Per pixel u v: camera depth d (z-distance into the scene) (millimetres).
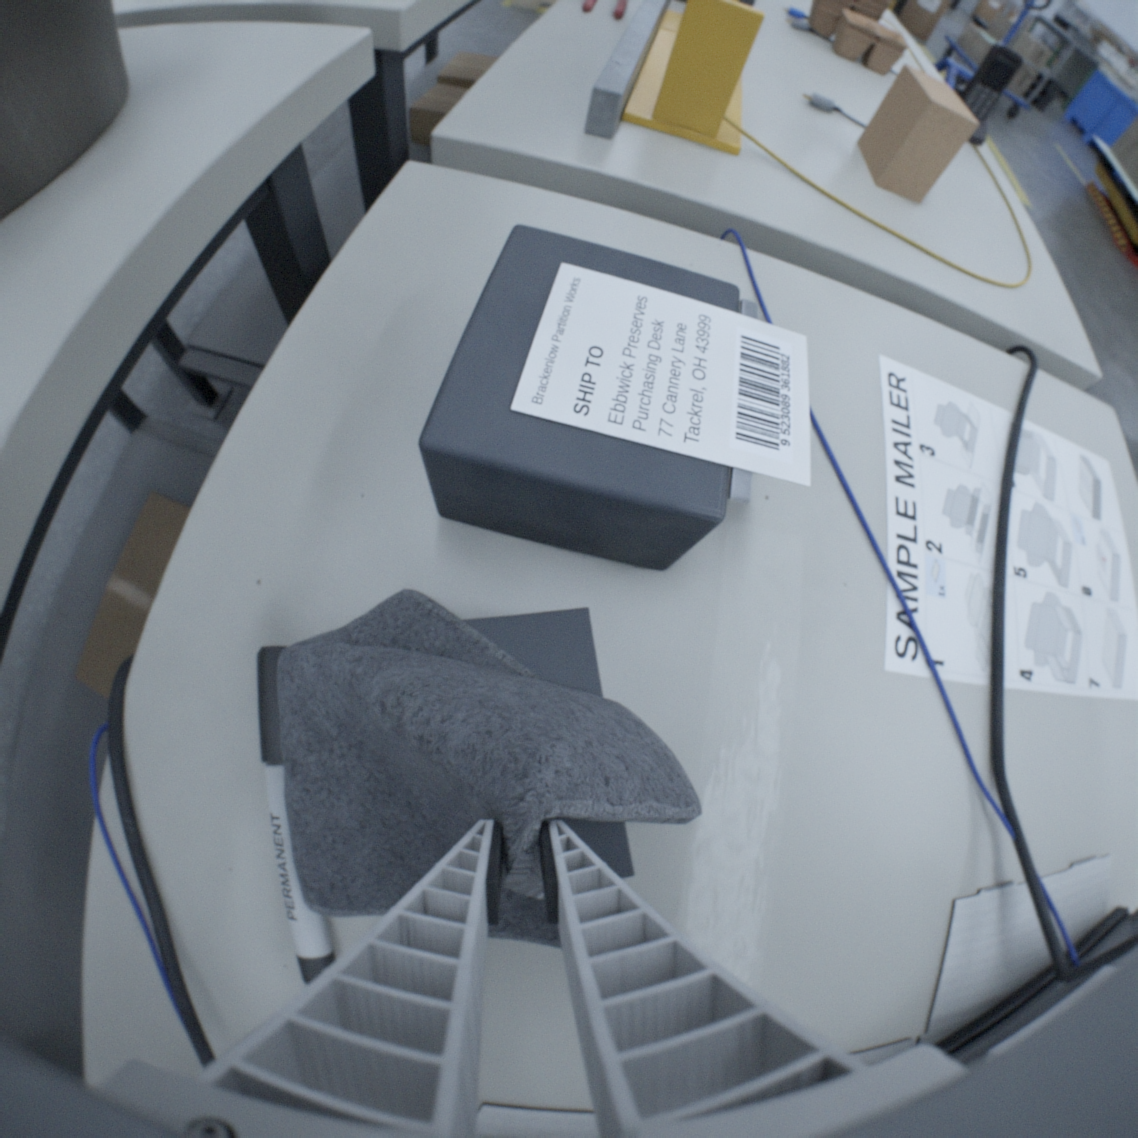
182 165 171
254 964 119
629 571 242
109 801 131
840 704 232
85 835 418
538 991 145
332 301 272
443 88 1226
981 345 398
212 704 168
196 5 253
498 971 146
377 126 399
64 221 144
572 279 216
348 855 140
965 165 604
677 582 244
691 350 212
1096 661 276
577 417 186
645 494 179
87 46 130
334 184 1119
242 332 883
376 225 306
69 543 763
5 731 532
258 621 190
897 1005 157
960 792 219
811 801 206
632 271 227
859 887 188
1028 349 417
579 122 409
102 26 135
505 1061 124
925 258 439
